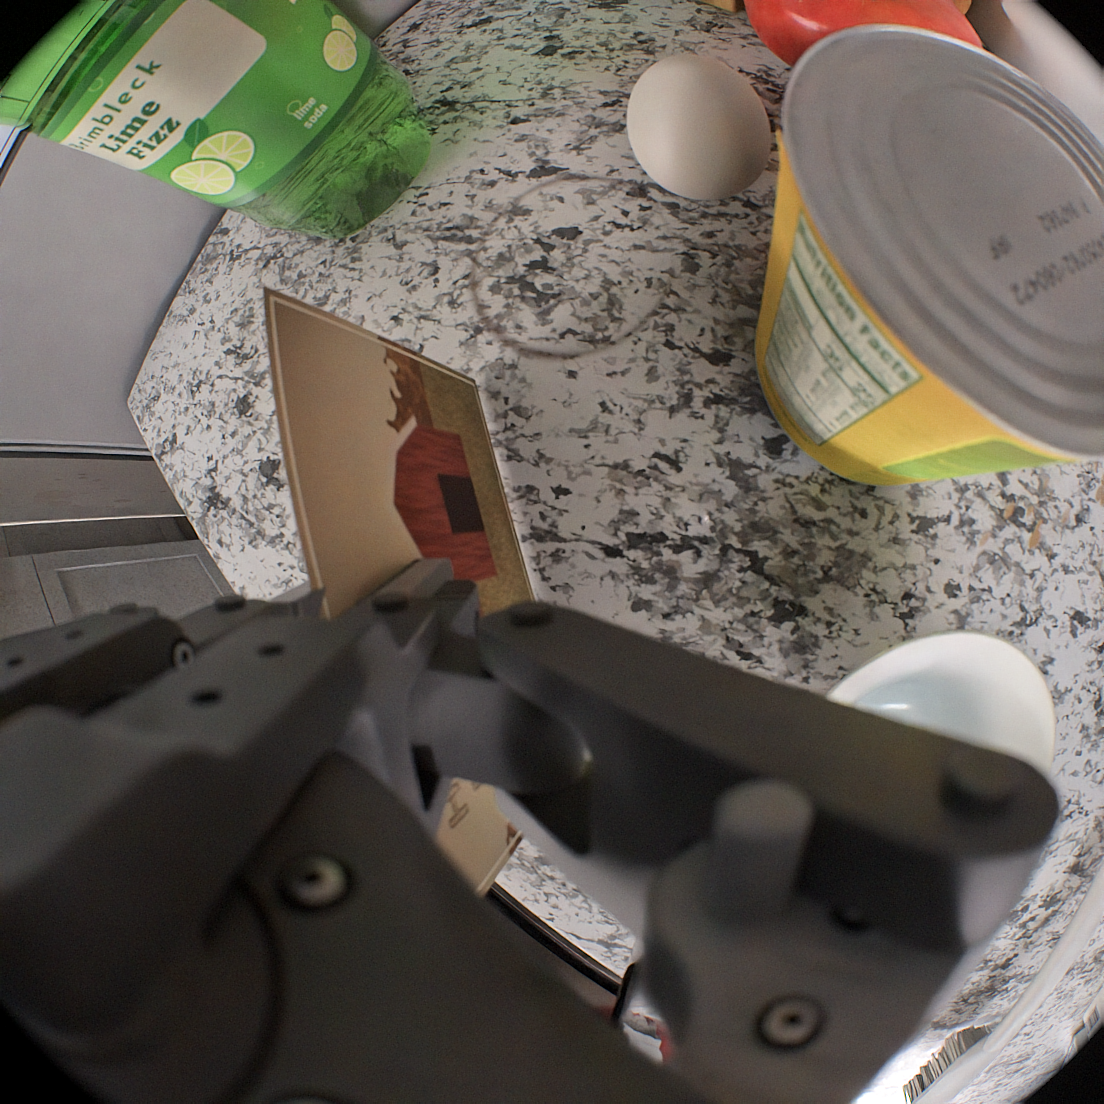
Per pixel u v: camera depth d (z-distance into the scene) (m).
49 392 0.192
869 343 0.058
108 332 0.208
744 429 0.149
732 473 0.151
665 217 0.150
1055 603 0.120
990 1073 0.104
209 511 0.216
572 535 0.166
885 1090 0.132
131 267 0.193
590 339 0.161
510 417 0.170
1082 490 0.114
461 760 0.059
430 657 0.062
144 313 0.223
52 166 0.103
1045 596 0.121
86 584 0.877
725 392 0.150
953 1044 0.111
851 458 0.112
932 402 0.055
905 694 0.132
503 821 0.113
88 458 0.250
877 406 0.072
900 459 0.089
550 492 0.168
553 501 0.167
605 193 0.155
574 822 0.052
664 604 0.160
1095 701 0.113
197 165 0.103
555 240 0.161
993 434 0.050
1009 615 0.126
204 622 0.059
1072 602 0.117
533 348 0.166
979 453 0.060
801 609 0.148
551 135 0.158
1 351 0.144
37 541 0.876
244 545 0.209
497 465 0.171
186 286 0.220
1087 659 0.115
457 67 0.167
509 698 0.055
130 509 0.311
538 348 0.166
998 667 0.097
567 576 0.168
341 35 0.096
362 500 0.099
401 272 0.179
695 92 0.094
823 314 0.066
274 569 0.204
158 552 1.137
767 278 0.099
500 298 0.168
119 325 0.212
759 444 0.148
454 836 0.094
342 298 0.187
